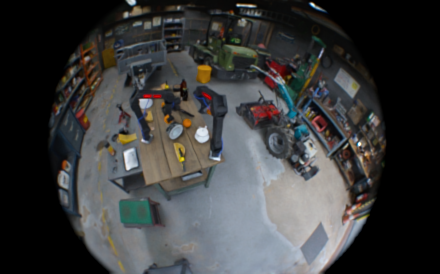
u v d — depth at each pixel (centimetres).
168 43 439.8
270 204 158.0
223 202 153.0
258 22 336.7
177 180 137.1
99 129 178.4
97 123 185.2
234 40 280.5
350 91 169.8
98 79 258.0
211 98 68.3
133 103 63.2
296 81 280.2
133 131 132.0
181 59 423.0
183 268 66.1
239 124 242.9
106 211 106.1
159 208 132.8
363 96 134.8
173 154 94.1
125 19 241.4
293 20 214.7
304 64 229.5
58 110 78.7
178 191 131.4
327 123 270.0
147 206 92.4
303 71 249.1
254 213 148.1
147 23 320.3
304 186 181.8
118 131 127.5
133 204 89.5
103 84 274.1
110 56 319.0
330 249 97.1
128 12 211.9
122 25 257.8
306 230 131.4
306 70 235.1
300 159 159.2
